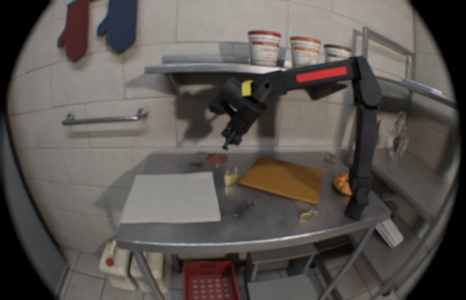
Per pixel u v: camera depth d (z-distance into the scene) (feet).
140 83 2.508
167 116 2.746
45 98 2.295
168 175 2.374
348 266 2.204
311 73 1.403
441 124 2.221
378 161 2.590
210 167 2.614
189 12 2.209
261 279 3.831
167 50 2.384
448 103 1.081
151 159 2.723
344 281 3.490
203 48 2.434
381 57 2.656
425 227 2.432
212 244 1.503
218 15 2.271
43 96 2.272
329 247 4.031
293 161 2.845
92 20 2.000
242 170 2.579
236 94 1.629
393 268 1.982
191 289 3.485
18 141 2.445
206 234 1.595
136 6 1.901
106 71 2.360
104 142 2.765
